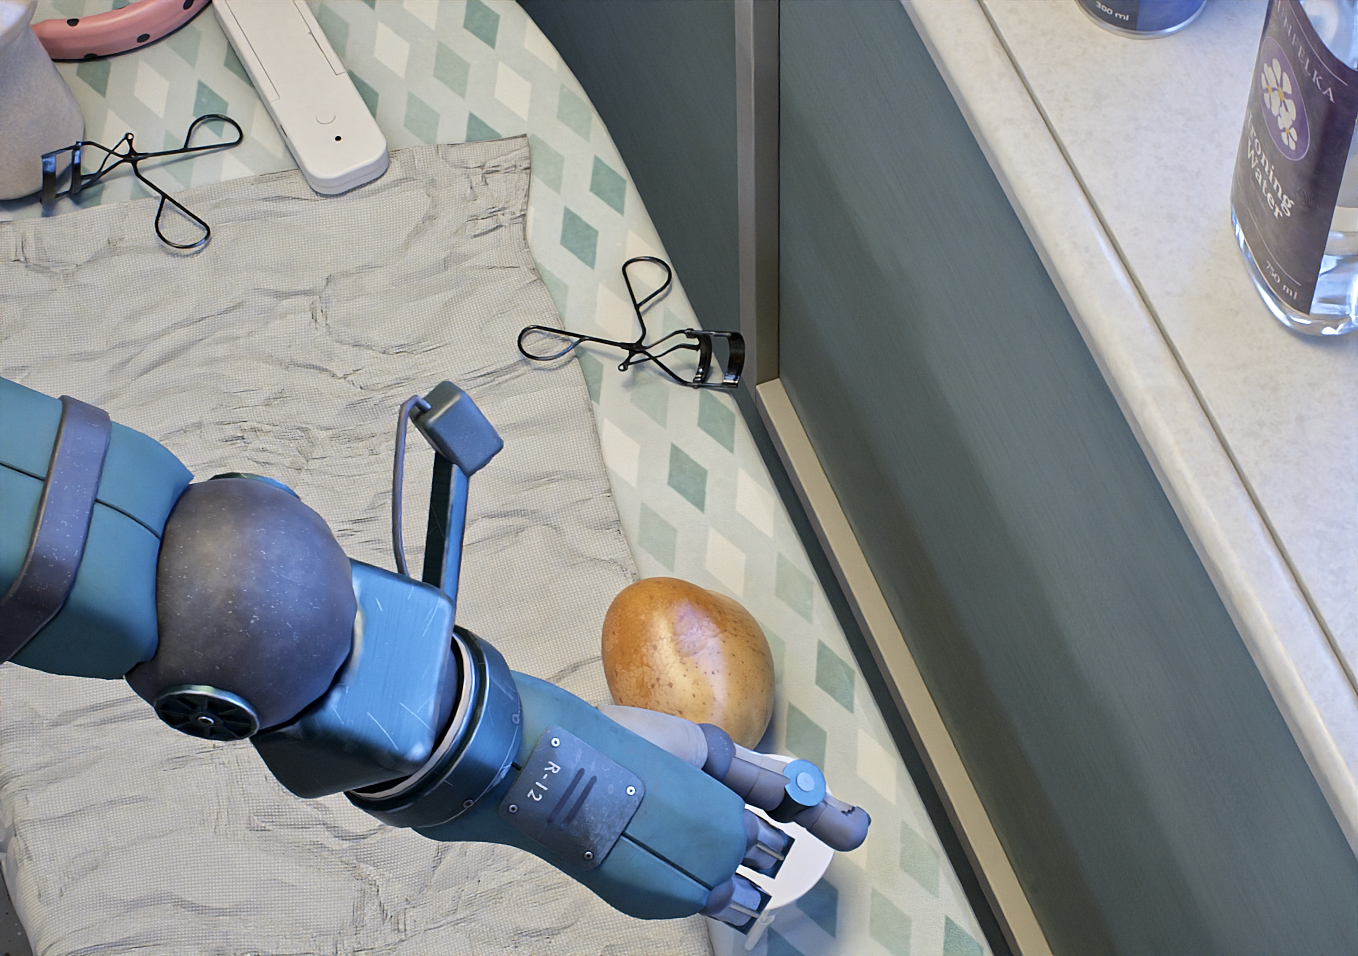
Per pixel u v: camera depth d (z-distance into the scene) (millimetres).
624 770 1047
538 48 1575
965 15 1353
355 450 1462
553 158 1542
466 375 1481
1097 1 1337
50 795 1377
